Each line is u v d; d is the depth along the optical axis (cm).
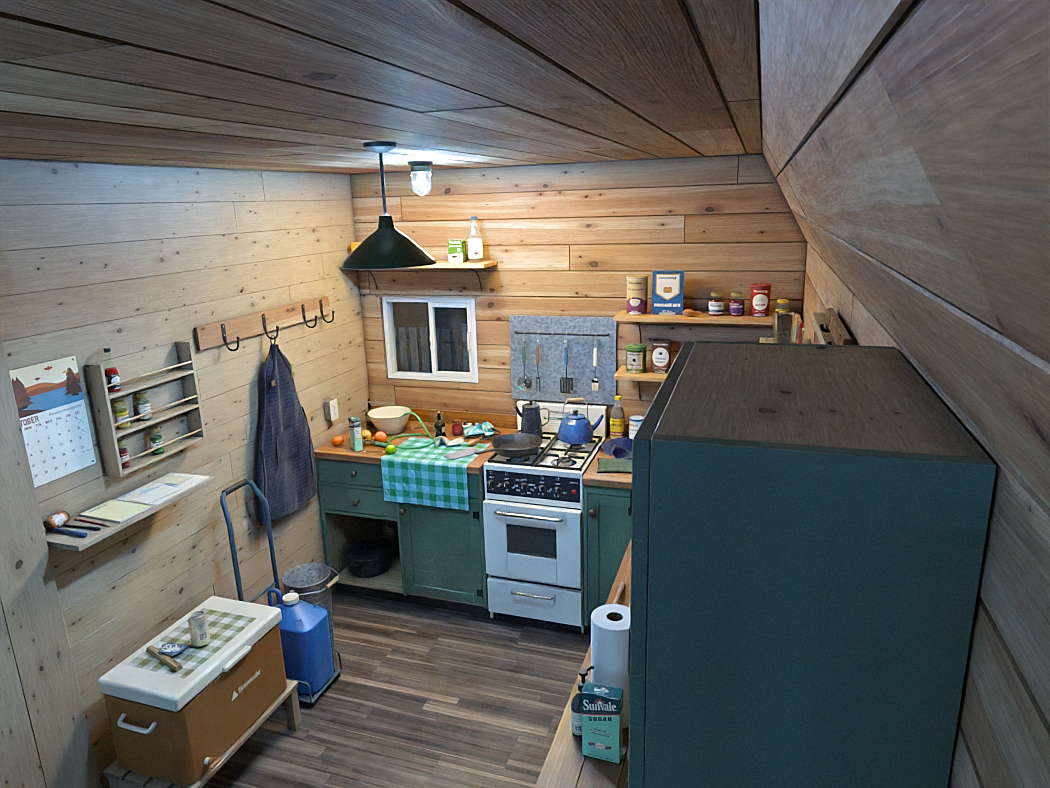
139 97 114.1
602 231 364.3
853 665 70.0
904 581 66.4
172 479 280.5
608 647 168.4
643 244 359.3
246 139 186.3
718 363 101.7
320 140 197.3
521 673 334.9
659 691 77.9
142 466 266.4
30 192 227.7
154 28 72.4
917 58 28.6
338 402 404.0
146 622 281.6
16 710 222.2
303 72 98.4
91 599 257.2
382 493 375.2
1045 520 51.6
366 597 404.3
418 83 110.2
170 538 291.1
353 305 413.5
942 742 69.1
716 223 345.3
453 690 324.7
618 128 190.7
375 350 426.2
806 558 68.8
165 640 268.7
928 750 69.7
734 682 74.7
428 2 65.7
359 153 248.2
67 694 238.9
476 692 322.9
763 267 343.5
